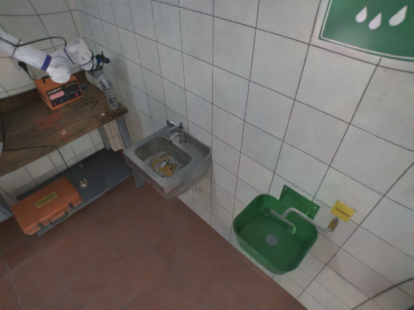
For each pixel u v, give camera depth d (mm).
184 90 1338
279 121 988
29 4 1598
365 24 622
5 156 1417
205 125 1366
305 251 968
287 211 1030
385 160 763
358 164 837
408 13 574
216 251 1906
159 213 2147
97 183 2171
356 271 1108
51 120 1664
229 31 936
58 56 1319
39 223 1796
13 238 1983
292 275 1530
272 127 1030
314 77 794
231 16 895
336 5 644
